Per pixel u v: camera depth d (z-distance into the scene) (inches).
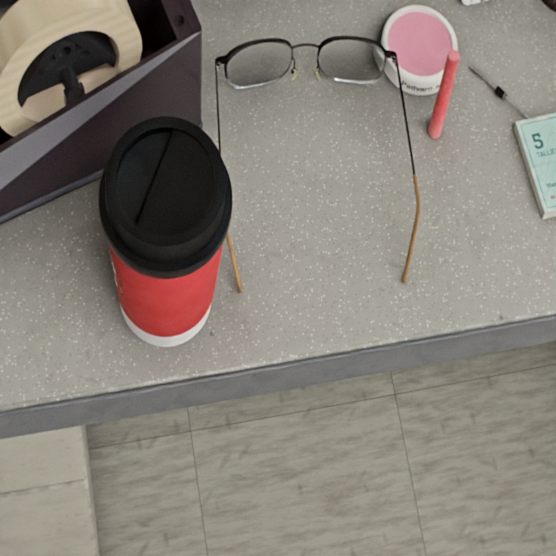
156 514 70.98
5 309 35.71
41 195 36.71
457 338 36.63
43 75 34.52
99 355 35.41
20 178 35.74
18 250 36.44
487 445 74.07
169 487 71.63
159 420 73.10
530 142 38.82
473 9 40.96
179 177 32.17
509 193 38.44
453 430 74.27
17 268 36.22
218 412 73.57
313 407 74.15
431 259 37.37
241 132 38.50
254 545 70.75
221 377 35.51
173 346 35.69
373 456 73.29
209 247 32.16
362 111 39.13
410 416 74.40
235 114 38.73
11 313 35.68
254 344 35.91
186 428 73.05
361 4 40.67
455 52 36.31
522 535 72.15
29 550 46.11
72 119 35.12
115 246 31.96
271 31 39.99
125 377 35.23
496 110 39.54
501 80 39.99
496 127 39.30
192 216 31.78
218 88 39.04
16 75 33.71
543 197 38.11
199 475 72.04
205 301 34.63
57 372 35.12
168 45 35.14
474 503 72.66
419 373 75.48
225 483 71.99
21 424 35.18
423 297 36.88
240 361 35.68
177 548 70.34
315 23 40.24
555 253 37.78
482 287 37.15
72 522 44.89
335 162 38.36
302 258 37.05
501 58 40.31
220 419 73.42
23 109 35.21
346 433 73.69
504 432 74.46
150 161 32.44
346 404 74.38
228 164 38.05
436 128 38.55
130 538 70.34
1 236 36.56
